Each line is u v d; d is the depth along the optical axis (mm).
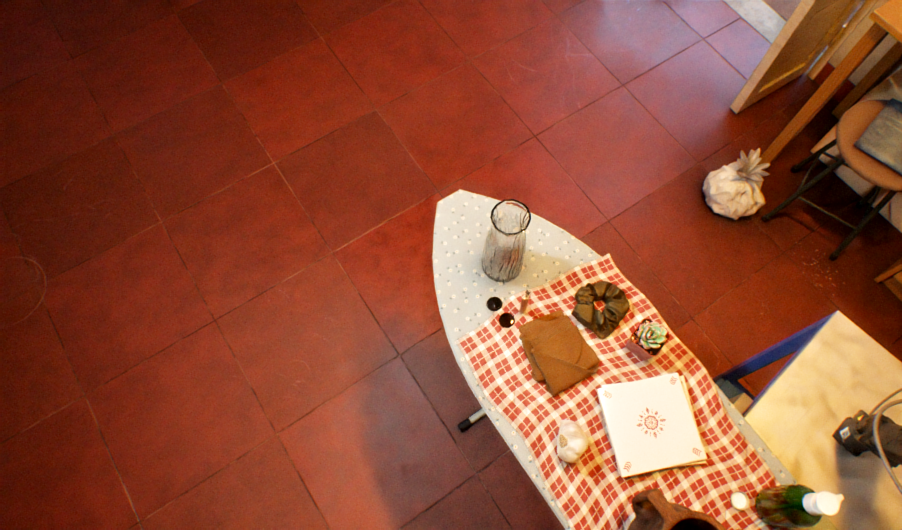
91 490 1796
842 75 1812
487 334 1120
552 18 2573
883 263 2146
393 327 2016
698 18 2590
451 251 1187
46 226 2137
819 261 2144
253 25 2524
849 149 1788
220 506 1786
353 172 2251
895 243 2178
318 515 1782
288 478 1821
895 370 1209
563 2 2611
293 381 1937
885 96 2021
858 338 1234
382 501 1800
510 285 1161
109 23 2513
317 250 2121
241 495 1799
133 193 2197
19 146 2267
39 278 2059
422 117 2356
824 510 862
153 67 2427
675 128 2359
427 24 2546
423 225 2169
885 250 2166
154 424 1876
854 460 1138
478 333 1120
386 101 2383
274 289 2061
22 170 2226
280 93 2388
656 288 2090
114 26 2507
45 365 1942
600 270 1176
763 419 1165
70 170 2230
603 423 1060
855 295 2095
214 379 1935
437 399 1924
